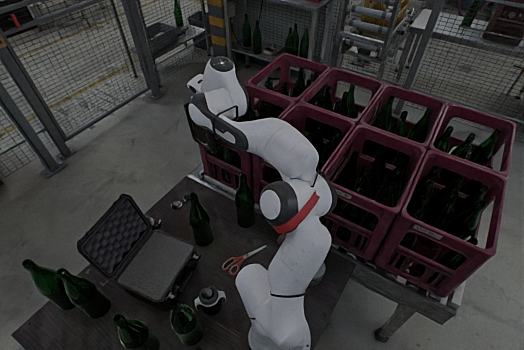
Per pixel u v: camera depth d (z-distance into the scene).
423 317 1.811
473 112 1.473
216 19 3.218
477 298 1.886
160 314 1.188
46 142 2.799
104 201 2.361
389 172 1.462
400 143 1.332
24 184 2.466
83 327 1.154
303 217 0.705
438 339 1.731
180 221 1.473
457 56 3.942
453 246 1.039
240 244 1.394
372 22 2.775
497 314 1.823
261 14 3.287
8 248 2.088
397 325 1.534
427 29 2.488
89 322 1.166
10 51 2.053
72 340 1.123
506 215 2.300
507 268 2.018
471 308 1.846
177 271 1.170
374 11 2.393
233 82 0.920
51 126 2.464
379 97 1.546
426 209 1.348
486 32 2.738
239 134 0.802
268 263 1.334
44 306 1.203
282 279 0.769
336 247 1.398
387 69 3.704
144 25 2.925
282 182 0.718
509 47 2.708
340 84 3.472
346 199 1.176
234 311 1.199
